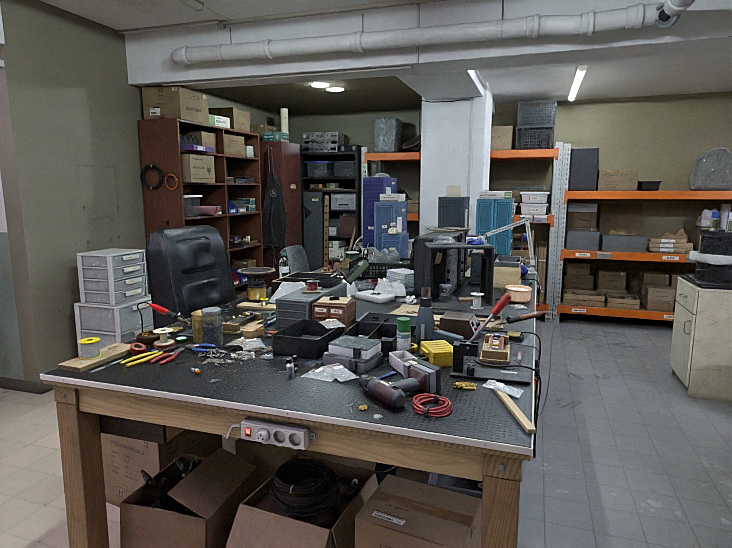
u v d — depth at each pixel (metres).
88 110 3.915
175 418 1.603
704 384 3.588
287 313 2.207
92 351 1.798
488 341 2.001
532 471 2.676
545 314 5.588
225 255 3.187
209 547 1.805
